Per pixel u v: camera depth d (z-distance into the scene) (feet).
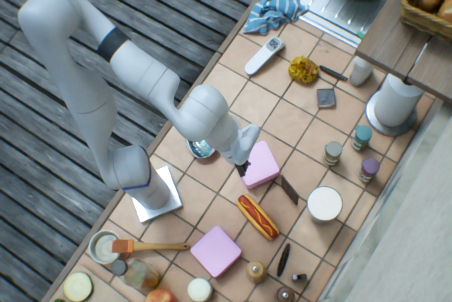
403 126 5.105
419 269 1.750
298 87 5.343
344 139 5.157
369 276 2.988
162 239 5.021
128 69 3.164
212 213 5.054
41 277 7.988
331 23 5.504
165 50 8.887
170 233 5.031
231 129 3.636
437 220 1.953
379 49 3.753
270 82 5.380
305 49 5.453
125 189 4.208
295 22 5.548
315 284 4.802
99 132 3.701
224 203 5.072
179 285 4.891
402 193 3.655
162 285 4.902
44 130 8.650
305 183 5.065
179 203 5.045
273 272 4.859
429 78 3.667
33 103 8.803
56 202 8.329
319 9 5.583
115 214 5.123
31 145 8.598
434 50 3.722
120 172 4.051
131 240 4.885
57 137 8.598
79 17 3.187
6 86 8.932
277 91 5.347
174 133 5.307
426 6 3.727
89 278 4.871
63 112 8.715
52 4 3.043
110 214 5.131
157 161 5.239
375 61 3.748
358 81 5.177
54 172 8.437
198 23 9.102
